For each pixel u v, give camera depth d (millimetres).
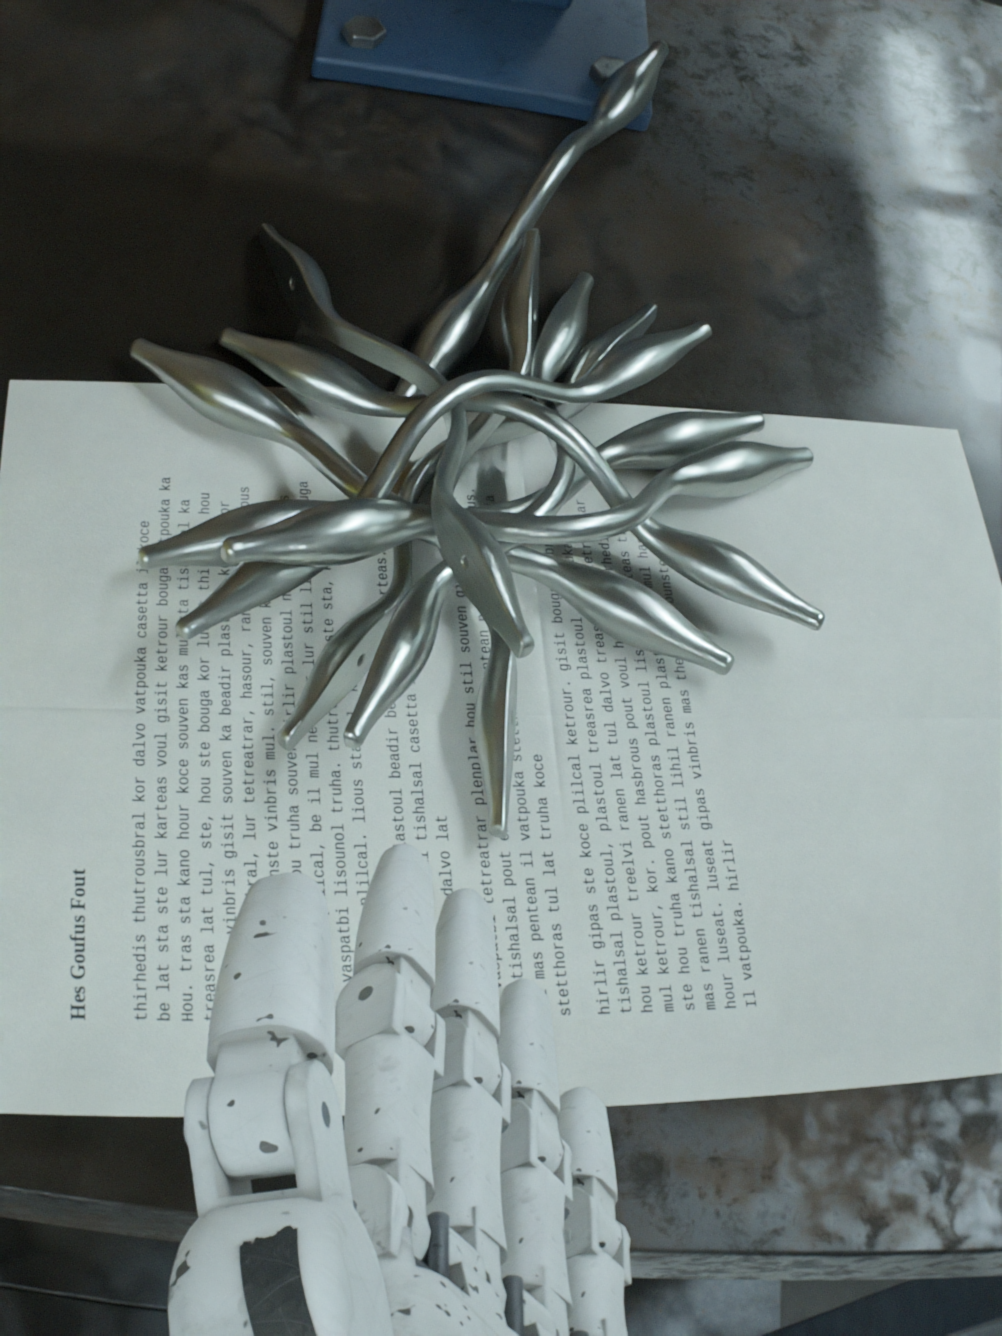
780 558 477
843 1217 381
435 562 452
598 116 532
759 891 422
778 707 451
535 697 437
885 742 453
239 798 406
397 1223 214
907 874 433
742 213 550
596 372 466
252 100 532
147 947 382
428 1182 231
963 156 596
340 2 553
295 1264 151
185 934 385
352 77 542
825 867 429
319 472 460
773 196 558
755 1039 401
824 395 514
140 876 390
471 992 280
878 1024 409
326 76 541
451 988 281
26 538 430
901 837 438
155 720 412
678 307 520
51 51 528
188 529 427
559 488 439
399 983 257
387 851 288
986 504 506
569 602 448
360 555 410
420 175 528
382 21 551
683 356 510
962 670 471
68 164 502
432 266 508
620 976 403
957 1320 710
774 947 415
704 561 447
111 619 424
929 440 514
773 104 586
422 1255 220
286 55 547
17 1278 944
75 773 400
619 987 401
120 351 468
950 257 563
